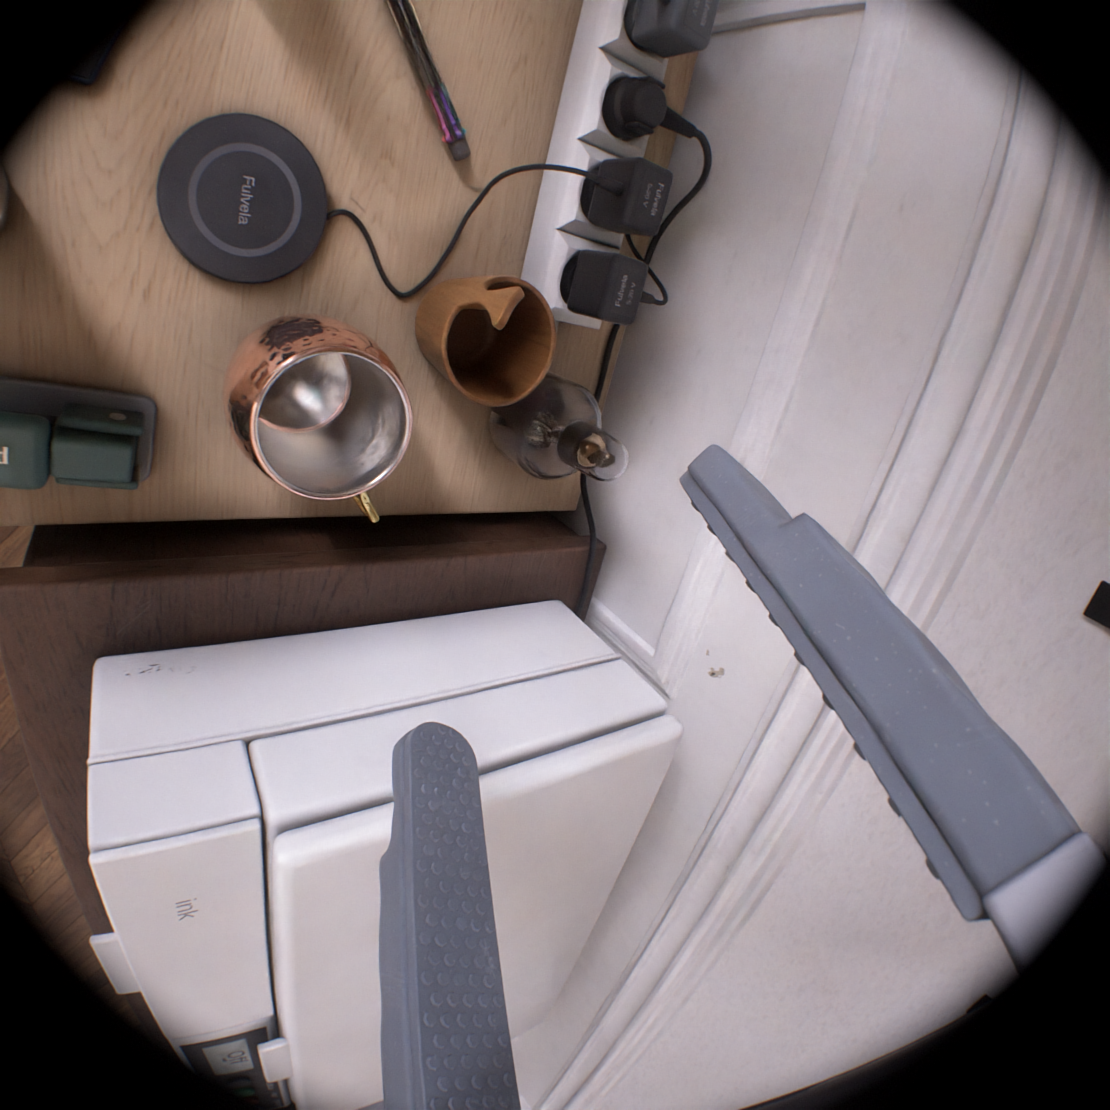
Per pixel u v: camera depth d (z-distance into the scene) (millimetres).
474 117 342
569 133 356
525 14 327
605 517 547
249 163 283
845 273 355
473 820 153
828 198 350
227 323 321
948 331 296
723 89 415
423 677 357
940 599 313
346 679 338
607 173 347
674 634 473
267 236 304
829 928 369
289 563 357
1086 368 251
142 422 292
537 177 382
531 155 373
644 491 504
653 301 387
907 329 326
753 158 399
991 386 272
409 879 128
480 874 140
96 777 232
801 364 381
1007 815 54
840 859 365
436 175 347
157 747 259
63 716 307
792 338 380
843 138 336
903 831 331
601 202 353
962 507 292
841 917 362
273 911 268
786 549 94
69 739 314
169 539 361
